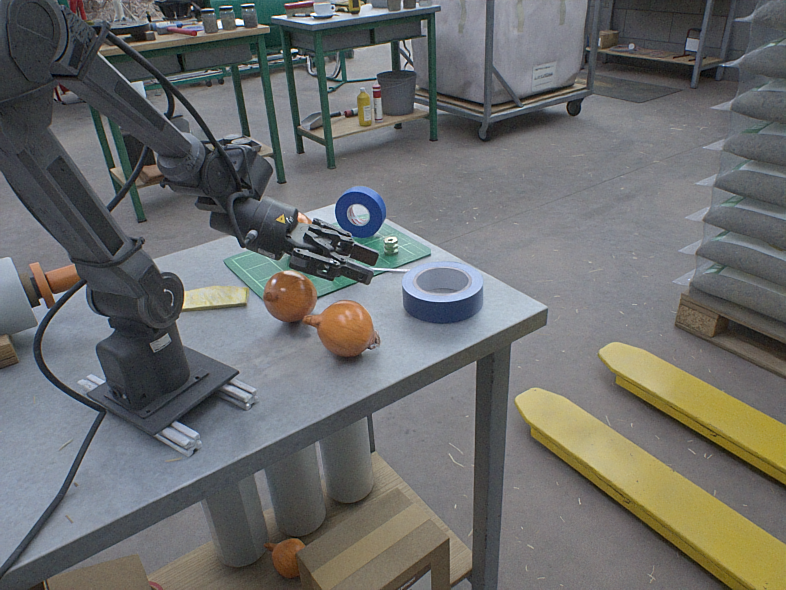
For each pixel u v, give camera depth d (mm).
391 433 1877
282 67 6883
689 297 2184
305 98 5604
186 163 693
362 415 753
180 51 3133
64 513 615
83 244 588
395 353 814
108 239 602
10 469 671
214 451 678
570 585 1425
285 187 3706
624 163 3758
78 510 617
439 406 1969
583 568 1460
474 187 3551
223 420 720
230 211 734
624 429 1841
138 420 688
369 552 1125
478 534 1171
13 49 469
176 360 713
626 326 2294
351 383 766
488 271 2702
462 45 4119
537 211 3219
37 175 526
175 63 3212
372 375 777
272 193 3632
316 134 3962
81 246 592
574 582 1430
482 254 2841
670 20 5580
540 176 3645
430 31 3952
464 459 1771
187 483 642
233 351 837
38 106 503
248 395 726
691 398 1817
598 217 3118
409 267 1015
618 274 2622
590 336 2251
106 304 663
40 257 3052
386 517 1189
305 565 1110
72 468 645
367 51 7494
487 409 994
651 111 4678
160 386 710
